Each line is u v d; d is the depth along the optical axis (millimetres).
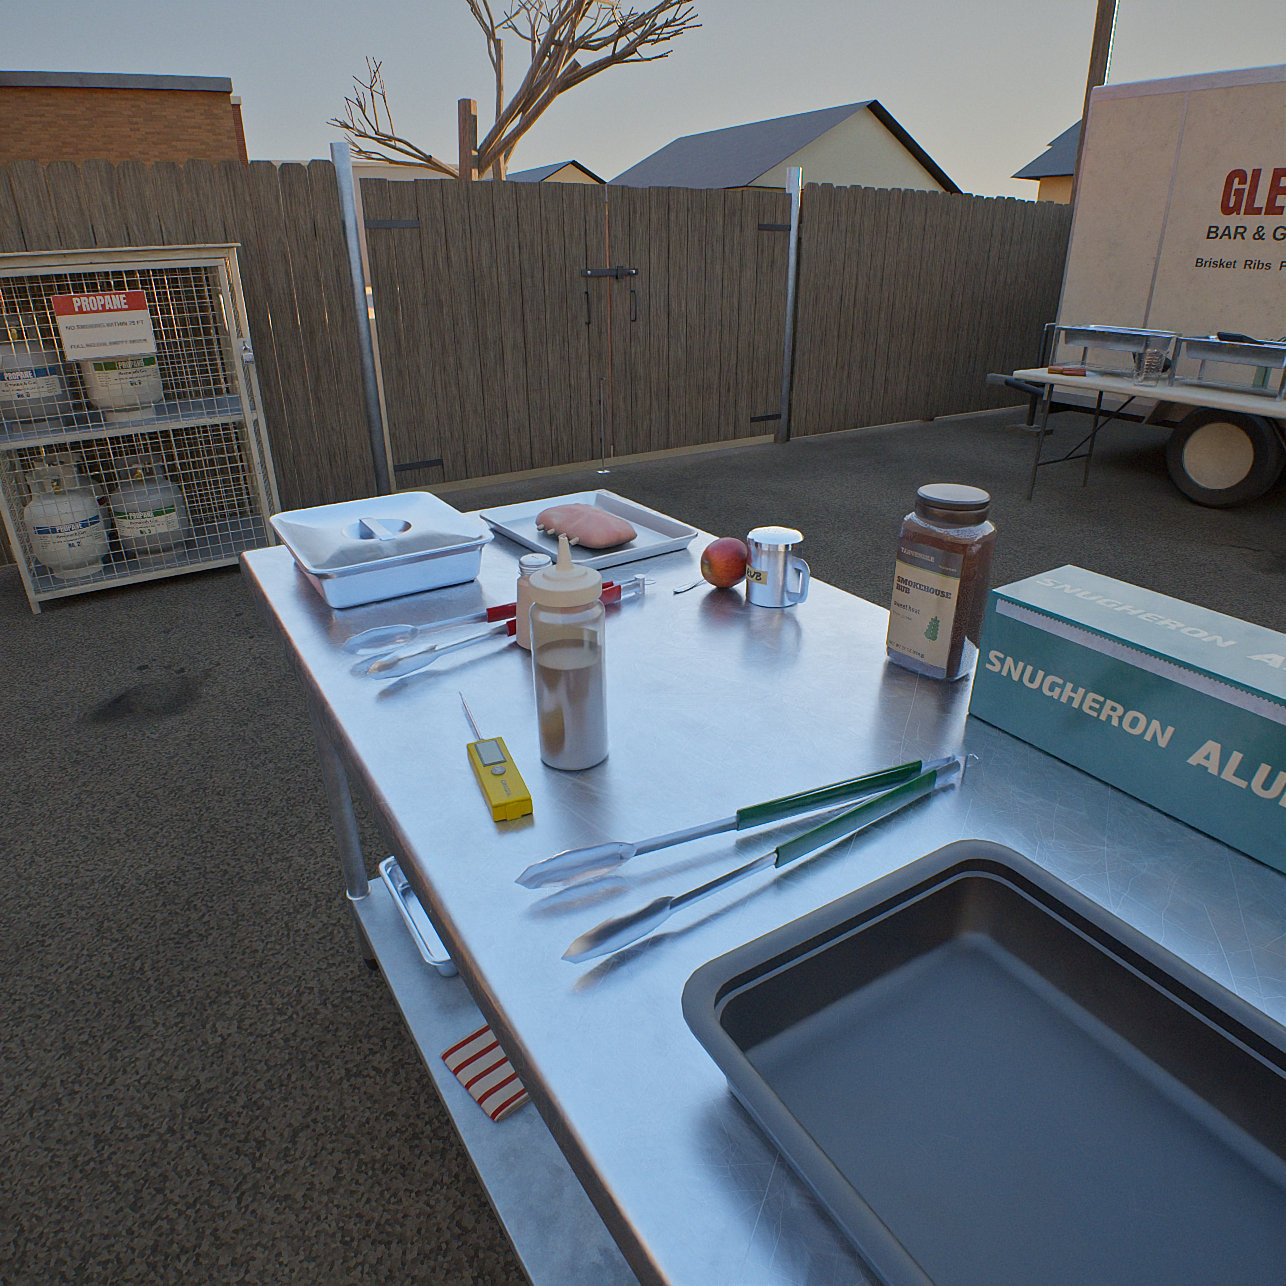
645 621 1053
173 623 3320
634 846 622
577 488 5175
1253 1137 408
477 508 4791
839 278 6050
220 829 2100
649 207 5057
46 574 3590
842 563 3879
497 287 4735
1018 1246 372
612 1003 513
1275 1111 399
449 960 1362
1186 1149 411
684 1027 496
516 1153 1122
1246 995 503
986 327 7117
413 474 4867
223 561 3758
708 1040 413
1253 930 553
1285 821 595
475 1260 1168
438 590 1159
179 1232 1193
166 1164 1291
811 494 4999
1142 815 676
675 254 5267
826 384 6350
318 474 4572
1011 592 772
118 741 2492
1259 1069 406
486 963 544
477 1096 1193
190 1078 1440
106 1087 1417
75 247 3612
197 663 2982
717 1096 453
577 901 597
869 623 1041
